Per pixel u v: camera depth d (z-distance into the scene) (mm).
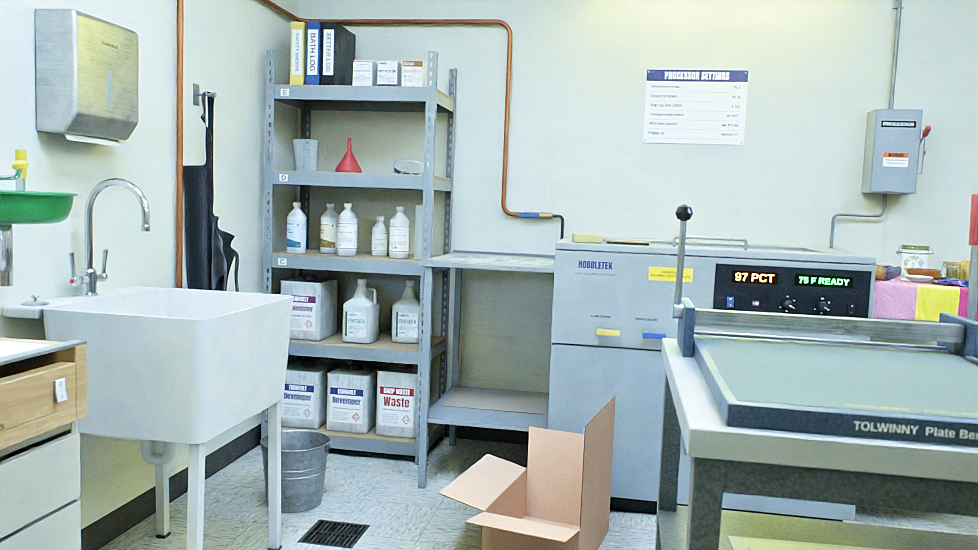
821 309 2745
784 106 3477
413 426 3499
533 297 3739
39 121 2148
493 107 3698
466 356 3818
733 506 2880
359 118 3814
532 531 2294
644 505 2997
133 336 2005
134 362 2015
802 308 2777
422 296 3381
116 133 2344
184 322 1974
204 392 2010
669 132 3565
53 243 2249
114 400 2041
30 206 1692
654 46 3551
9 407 1238
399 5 3735
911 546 1567
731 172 3538
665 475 1698
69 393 1372
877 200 3443
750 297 2804
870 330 1479
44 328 2232
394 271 3396
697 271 2834
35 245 2181
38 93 2142
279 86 3418
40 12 2121
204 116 2913
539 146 3676
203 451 2054
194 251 2920
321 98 3390
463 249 3778
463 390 3621
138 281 2657
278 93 3421
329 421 3566
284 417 3602
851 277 2740
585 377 2935
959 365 1358
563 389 2953
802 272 2767
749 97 3499
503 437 3816
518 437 3804
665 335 2835
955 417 998
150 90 2666
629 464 2934
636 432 2919
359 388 3528
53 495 1346
